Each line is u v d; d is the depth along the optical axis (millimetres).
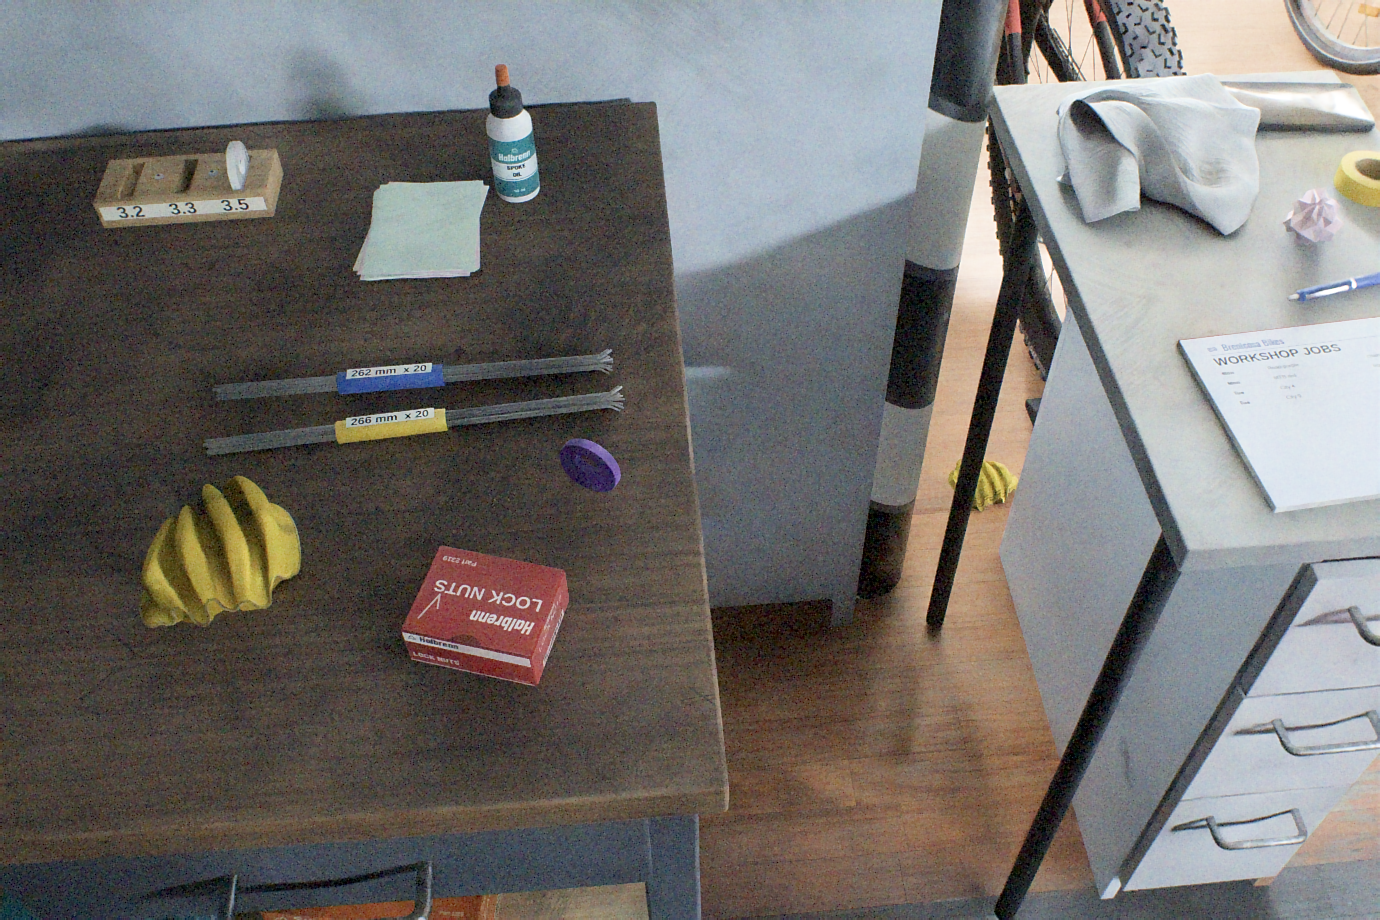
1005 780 1567
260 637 708
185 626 714
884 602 1748
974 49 1112
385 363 853
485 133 1029
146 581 693
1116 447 1324
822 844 1516
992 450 1930
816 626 1700
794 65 1060
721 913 1462
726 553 1575
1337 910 1448
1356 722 1131
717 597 1647
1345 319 994
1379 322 982
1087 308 1007
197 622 705
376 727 669
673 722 669
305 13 989
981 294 2166
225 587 714
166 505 773
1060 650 1553
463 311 886
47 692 686
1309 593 959
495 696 681
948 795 1555
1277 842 1242
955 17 1084
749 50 1046
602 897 1211
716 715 671
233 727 671
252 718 674
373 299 896
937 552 1803
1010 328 1296
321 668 694
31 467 796
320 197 976
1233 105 1170
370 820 640
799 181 1152
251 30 996
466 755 658
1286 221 1051
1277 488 873
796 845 1516
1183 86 1201
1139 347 976
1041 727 1615
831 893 1476
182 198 942
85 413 827
